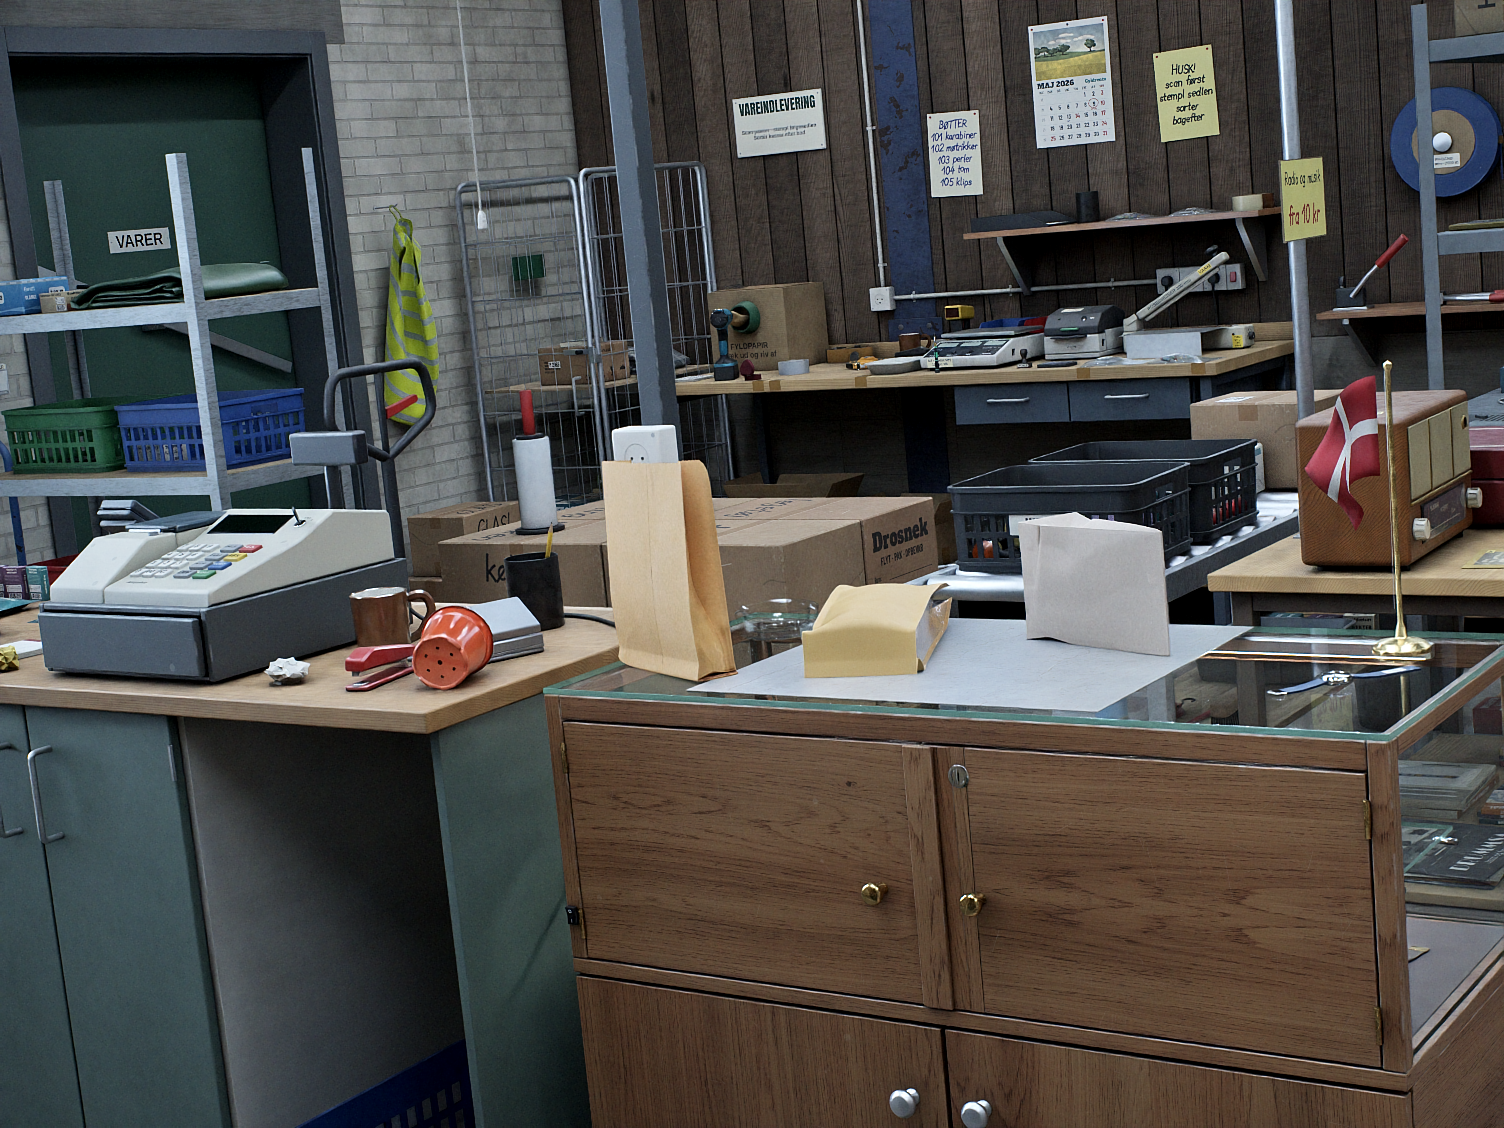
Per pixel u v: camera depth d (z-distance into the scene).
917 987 2.643
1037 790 2.506
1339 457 2.631
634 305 3.219
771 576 5.733
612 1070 2.936
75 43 7.004
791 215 8.562
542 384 8.482
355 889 3.403
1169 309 7.706
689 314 8.908
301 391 5.761
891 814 2.620
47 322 5.688
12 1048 3.448
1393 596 3.878
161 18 7.298
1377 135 7.274
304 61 7.850
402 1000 3.490
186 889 3.153
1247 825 2.371
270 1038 3.262
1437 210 7.209
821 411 8.643
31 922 3.364
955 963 2.608
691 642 2.824
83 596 3.253
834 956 2.703
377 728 2.858
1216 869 2.401
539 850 3.024
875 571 6.076
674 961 2.844
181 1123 3.252
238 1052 3.212
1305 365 4.261
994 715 2.519
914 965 2.640
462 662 2.919
